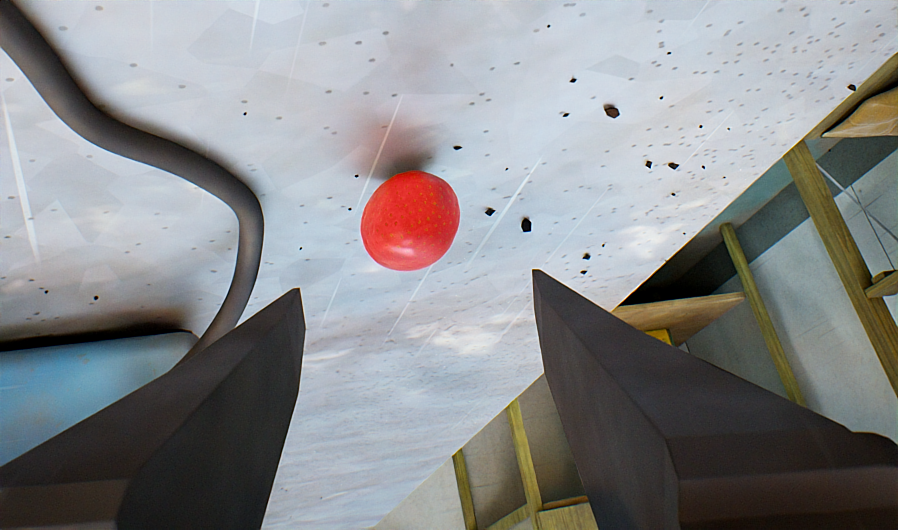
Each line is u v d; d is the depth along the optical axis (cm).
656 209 26.9
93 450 11.6
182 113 17.7
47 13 14.5
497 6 16.8
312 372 33.6
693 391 11.9
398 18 16.5
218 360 14.5
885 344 179.1
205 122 18.1
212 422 13.2
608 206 25.9
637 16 18.0
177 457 12.0
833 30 20.1
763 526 10.1
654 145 23.2
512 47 18.1
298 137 19.3
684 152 23.9
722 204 27.6
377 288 27.7
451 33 17.2
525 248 27.4
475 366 37.5
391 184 20.3
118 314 25.4
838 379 259.2
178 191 20.2
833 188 260.9
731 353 306.5
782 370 268.7
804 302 272.5
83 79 16.2
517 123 20.7
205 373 13.9
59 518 10.3
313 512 59.7
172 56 16.1
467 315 31.7
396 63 17.7
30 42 14.3
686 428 10.8
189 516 12.3
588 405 14.1
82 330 25.9
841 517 10.1
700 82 20.8
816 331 267.7
